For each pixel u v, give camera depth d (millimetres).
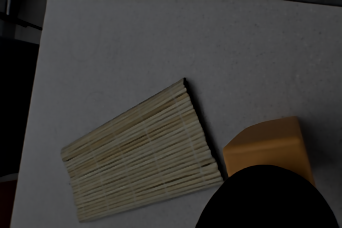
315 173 177
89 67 310
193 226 235
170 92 229
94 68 305
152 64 255
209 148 212
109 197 287
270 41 191
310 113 178
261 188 51
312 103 177
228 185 59
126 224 285
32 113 391
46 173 375
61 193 355
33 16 1705
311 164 178
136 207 263
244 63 202
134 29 267
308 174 73
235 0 205
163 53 247
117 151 278
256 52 197
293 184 55
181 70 236
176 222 246
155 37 252
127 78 275
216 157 219
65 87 340
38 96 379
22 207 421
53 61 353
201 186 219
